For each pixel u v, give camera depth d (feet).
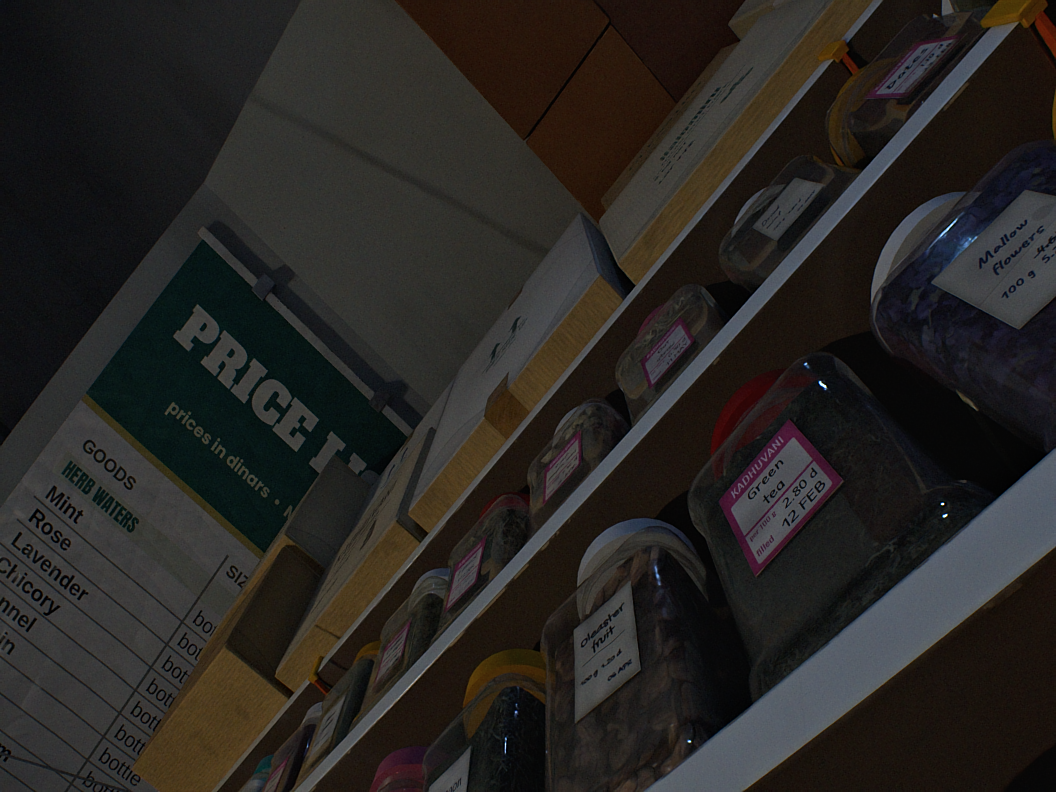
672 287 2.402
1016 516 0.657
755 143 2.270
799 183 1.798
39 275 8.281
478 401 3.107
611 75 4.180
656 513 1.681
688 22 4.034
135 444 5.251
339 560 3.837
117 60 7.267
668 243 2.446
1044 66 1.249
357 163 5.307
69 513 5.106
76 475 5.125
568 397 2.588
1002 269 0.924
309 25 4.967
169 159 7.618
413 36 4.936
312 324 5.713
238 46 7.116
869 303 1.447
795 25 2.343
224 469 5.458
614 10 4.050
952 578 0.680
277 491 5.572
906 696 0.680
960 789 0.721
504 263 5.492
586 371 2.544
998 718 0.681
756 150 2.217
